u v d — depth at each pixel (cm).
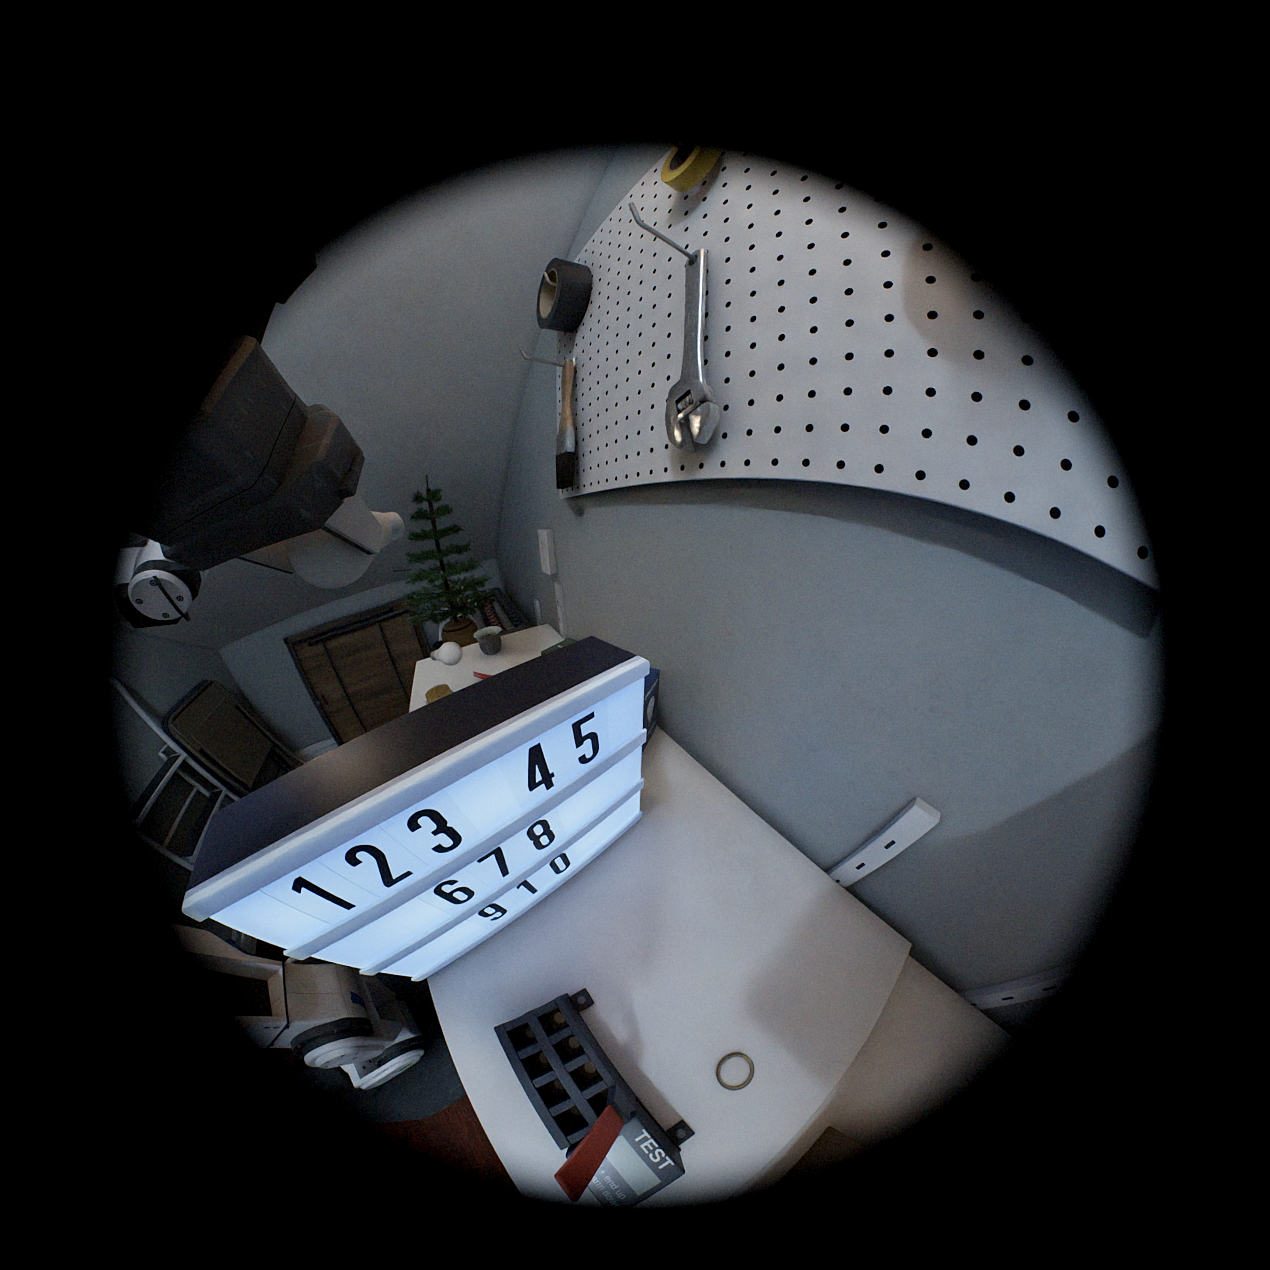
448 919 13.2
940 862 12.8
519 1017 10.9
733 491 21.4
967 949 8.9
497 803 13.7
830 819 22.6
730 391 15.2
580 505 45.2
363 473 49.5
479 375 40.8
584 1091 6.8
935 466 7.8
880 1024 8.9
